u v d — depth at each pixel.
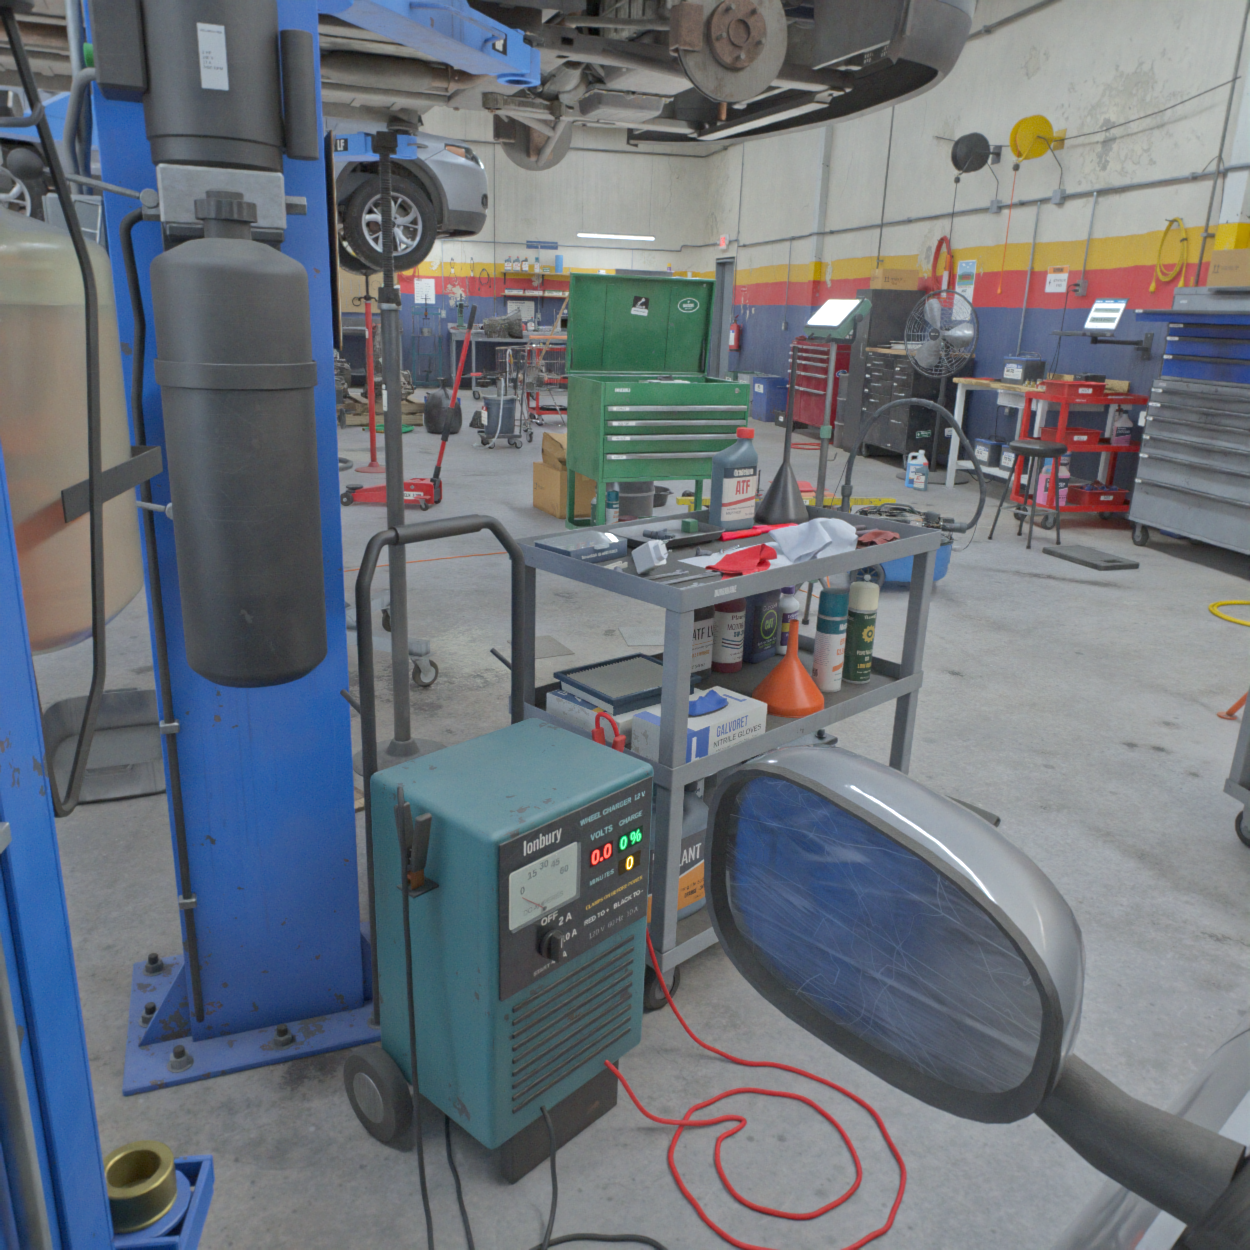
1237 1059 0.577
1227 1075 0.561
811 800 0.475
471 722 3.345
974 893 0.399
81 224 1.464
